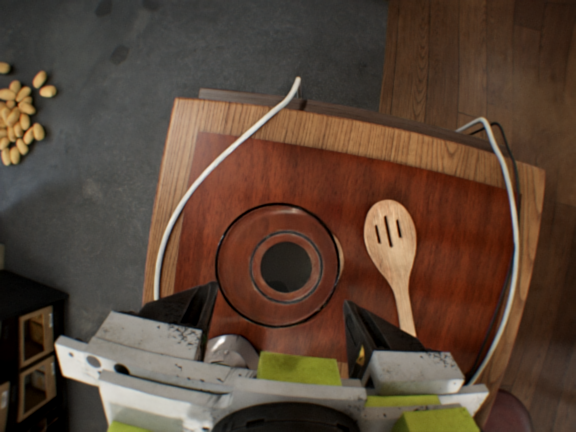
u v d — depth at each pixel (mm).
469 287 386
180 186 408
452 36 1399
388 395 129
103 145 1518
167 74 1490
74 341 121
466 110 1408
